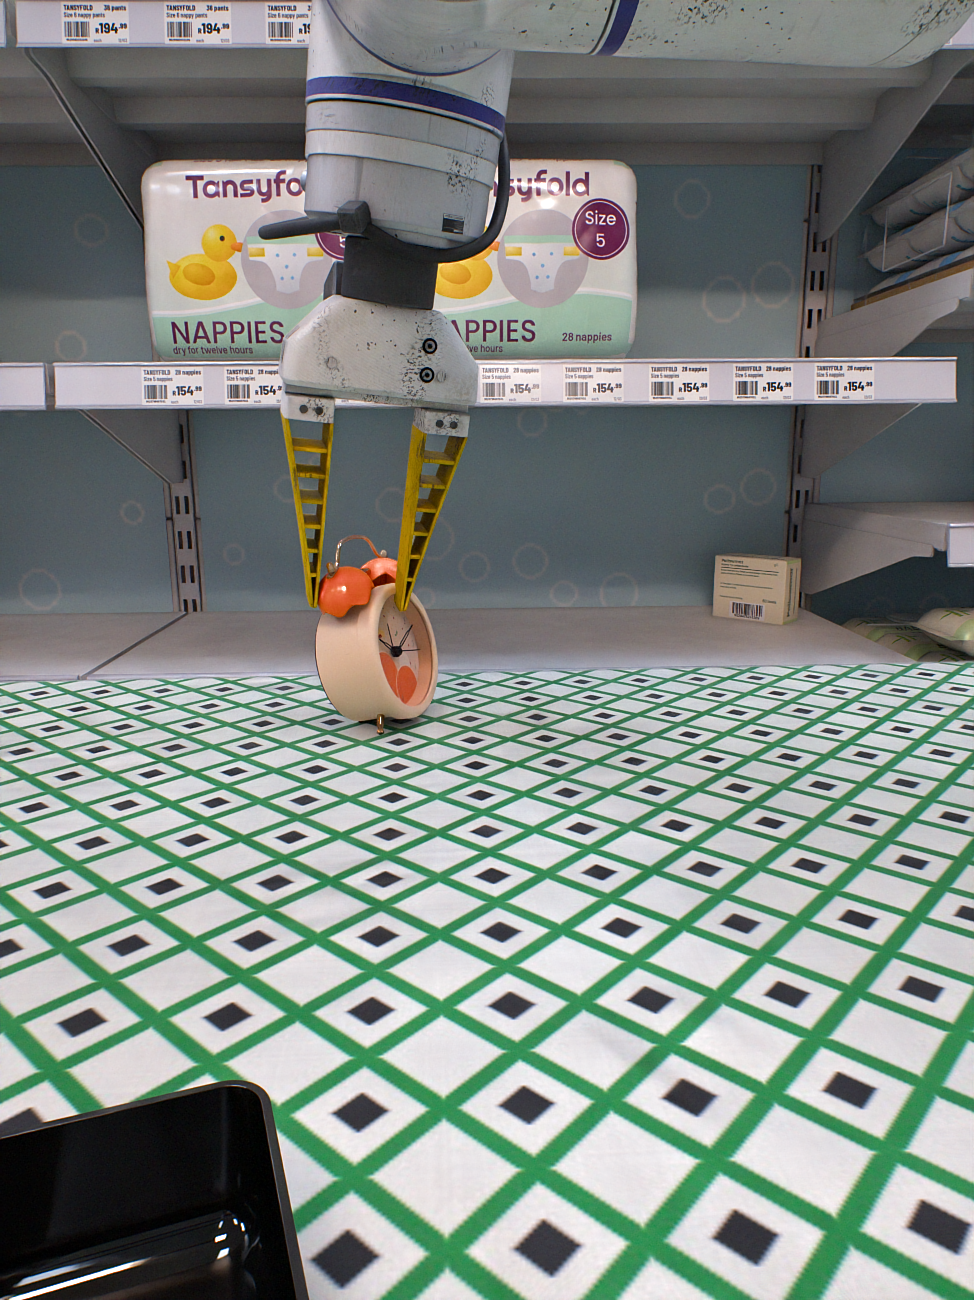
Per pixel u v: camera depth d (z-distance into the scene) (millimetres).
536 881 367
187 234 875
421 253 443
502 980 299
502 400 890
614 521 1318
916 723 571
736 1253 197
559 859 387
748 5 325
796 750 522
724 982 297
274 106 1046
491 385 889
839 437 1176
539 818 430
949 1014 279
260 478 1292
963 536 935
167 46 813
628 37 337
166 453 1216
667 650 1049
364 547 1317
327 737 553
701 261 1243
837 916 338
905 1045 265
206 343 900
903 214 1123
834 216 1182
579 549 1325
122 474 1286
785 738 544
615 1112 239
